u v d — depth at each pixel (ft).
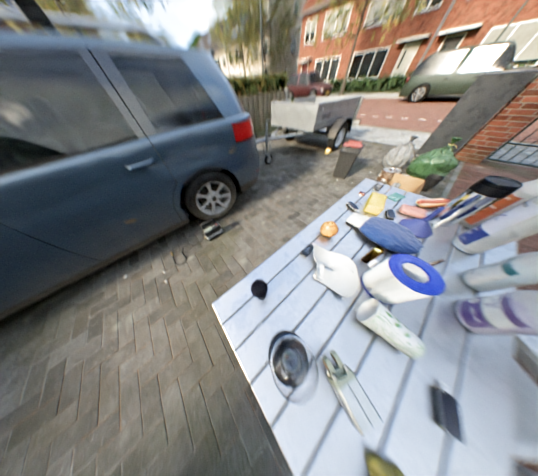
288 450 0.799
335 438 0.813
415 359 1.007
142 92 7.810
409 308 1.220
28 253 2.652
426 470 0.729
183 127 3.293
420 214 1.866
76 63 3.768
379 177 6.564
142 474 1.973
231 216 5.700
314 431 0.835
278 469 1.921
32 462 2.110
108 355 2.918
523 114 5.609
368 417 0.733
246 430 2.157
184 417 2.289
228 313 1.303
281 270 1.583
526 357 1.295
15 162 4.653
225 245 4.692
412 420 0.835
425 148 7.732
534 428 1.567
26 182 2.244
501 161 6.599
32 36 2.003
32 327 3.405
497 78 5.396
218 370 2.636
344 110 8.337
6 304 2.946
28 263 2.730
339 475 0.738
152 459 2.048
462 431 0.771
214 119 3.628
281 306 1.308
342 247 1.698
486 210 1.577
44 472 2.044
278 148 10.907
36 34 2.017
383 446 0.788
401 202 2.176
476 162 7.016
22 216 2.386
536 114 5.432
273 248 4.451
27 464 2.101
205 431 2.180
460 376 0.943
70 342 3.129
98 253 3.484
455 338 1.066
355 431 0.824
